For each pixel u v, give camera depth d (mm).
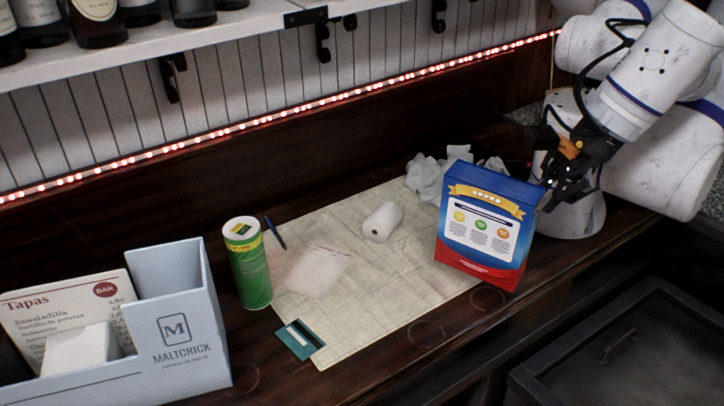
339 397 873
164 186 1116
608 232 1200
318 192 1356
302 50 1172
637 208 1268
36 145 956
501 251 968
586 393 1131
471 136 1574
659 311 1312
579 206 1154
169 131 1087
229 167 1184
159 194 1118
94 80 961
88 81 956
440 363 1110
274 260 1149
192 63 1048
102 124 1005
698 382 1144
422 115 1450
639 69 754
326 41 1196
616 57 884
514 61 1591
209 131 1126
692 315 1295
